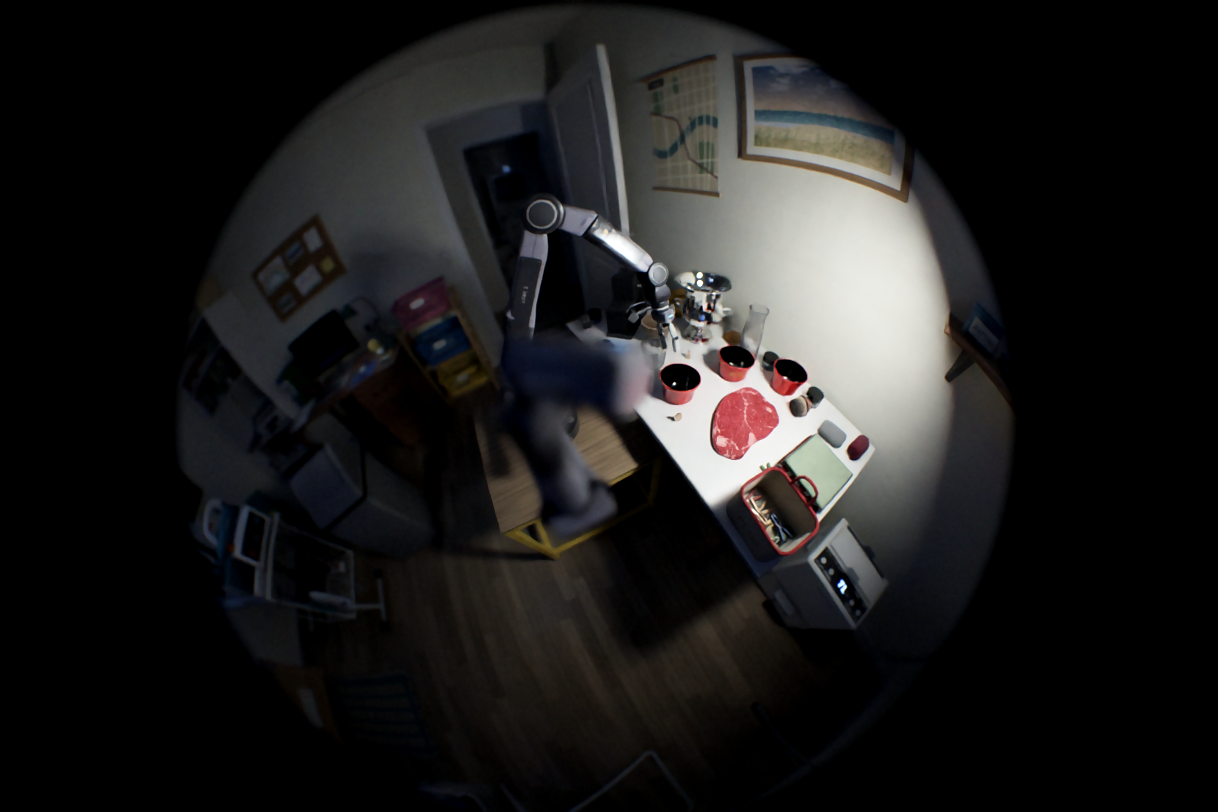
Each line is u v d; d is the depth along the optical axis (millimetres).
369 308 1390
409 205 1077
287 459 1359
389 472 1199
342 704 505
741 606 914
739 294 858
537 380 152
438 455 1724
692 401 741
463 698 731
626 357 137
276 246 658
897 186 166
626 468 785
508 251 3717
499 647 925
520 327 560
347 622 928
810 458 521
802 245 518
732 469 590
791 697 546
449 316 1775
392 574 1173
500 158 3425
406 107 568
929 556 325
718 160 563
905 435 419
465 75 555
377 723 500
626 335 959
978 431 182
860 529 635
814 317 607
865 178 226
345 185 735
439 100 633
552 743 590
